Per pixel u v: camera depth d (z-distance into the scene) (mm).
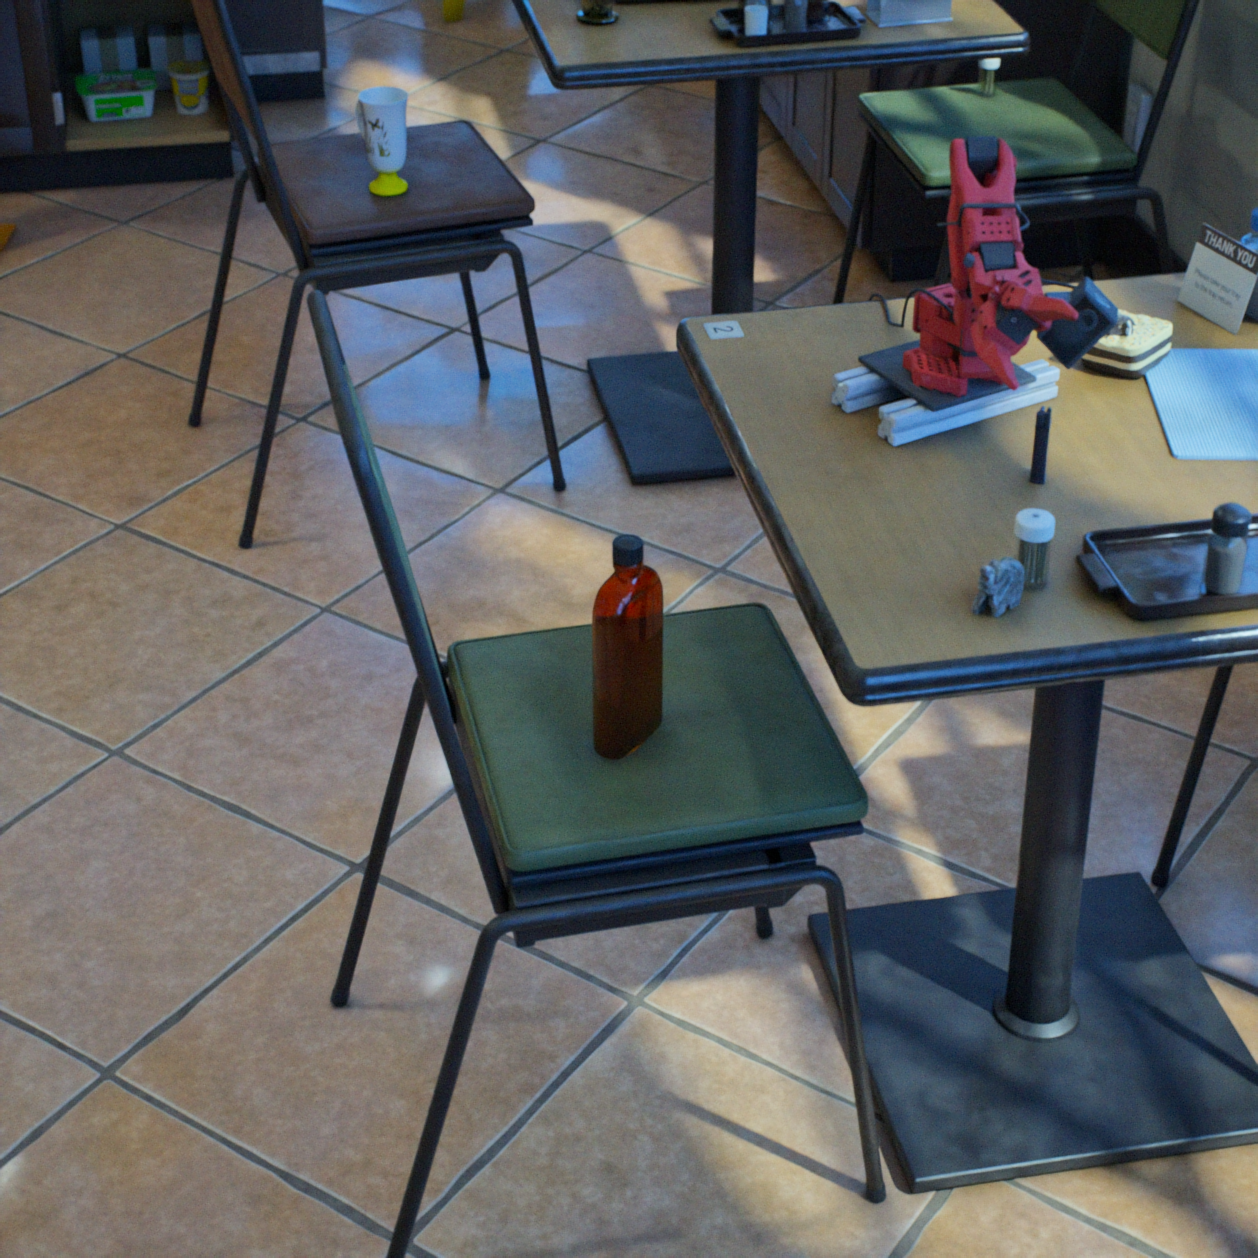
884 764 3167
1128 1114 2560
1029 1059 2633
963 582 2105
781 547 2177
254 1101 2612
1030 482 2267
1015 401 2394
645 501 3800
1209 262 2590
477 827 2199
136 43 5254
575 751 2336
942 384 2343
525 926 2196
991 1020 2688
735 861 2262
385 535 2031
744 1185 2502
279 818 3061
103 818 3062
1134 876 2917
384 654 3402
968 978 2751
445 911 2899
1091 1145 2520
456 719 2528
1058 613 2059
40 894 2927
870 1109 2417
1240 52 3971
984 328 2154
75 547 3669
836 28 3418
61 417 4053
